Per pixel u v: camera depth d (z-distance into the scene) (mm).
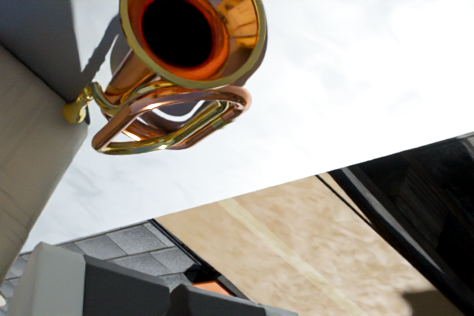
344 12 598
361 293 1647
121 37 742
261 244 1672
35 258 80
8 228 780
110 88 729
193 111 782
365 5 583
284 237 1609
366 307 1684
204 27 628
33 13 774
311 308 1798
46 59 826
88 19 743
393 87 636
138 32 573
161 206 960
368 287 1616
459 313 1541
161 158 876
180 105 784
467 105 613
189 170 869
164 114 808
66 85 848
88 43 772
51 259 79
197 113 729
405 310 1623
